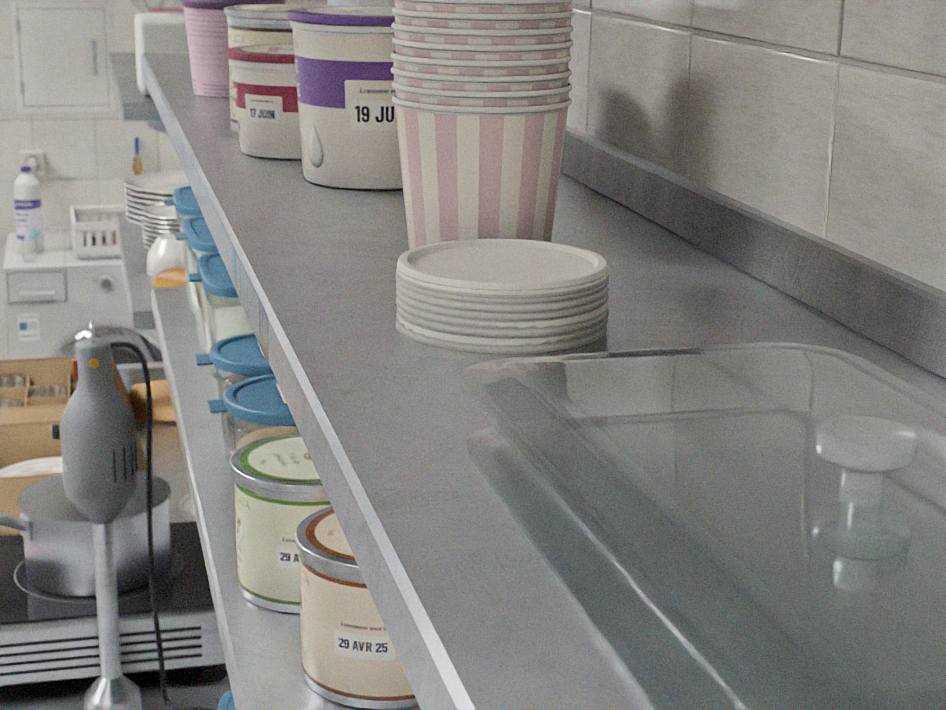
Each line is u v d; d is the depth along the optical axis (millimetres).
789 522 527
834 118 807
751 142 905
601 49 1156
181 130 1436
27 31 5063
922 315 706
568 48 849
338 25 1103
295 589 1228
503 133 827
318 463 638
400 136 859
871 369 707
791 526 523
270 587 1234
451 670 421
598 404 650
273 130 1264
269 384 1448
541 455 588
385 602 502
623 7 1104
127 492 1896
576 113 1222
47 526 2084
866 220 777
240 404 1380
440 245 797
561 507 537
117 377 3105
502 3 806
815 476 570
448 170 836
